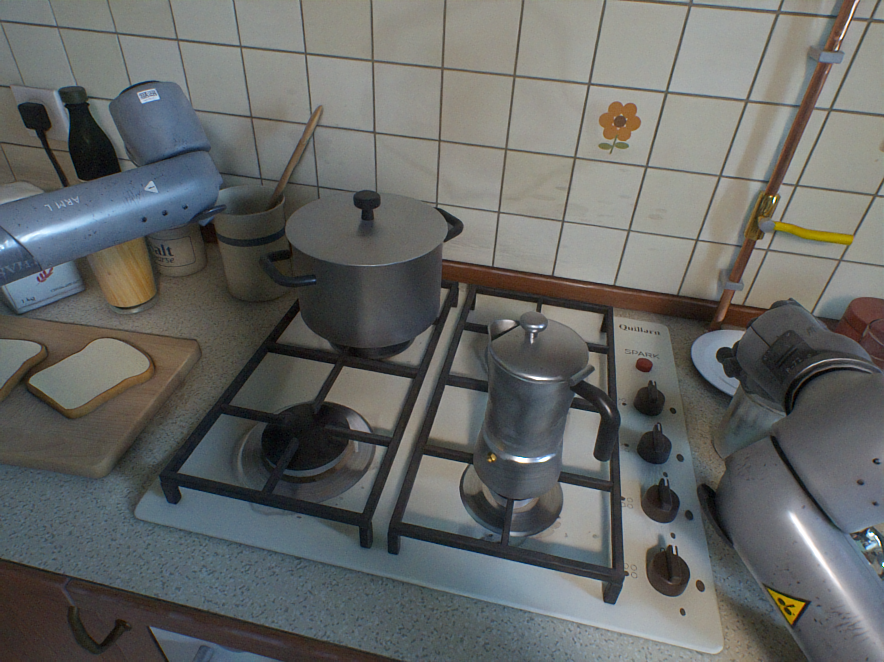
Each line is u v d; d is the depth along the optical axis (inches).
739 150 29.50
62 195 18.72
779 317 17.90
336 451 23.91
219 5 30.70
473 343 31.99
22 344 28.16
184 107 21.51
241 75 32.72
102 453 23.65
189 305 33.90
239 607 19.70
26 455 23.37
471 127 31.73
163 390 26.99
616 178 31.68
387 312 27.14
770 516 12.56
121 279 31.26
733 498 13.28
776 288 33.52
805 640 12.42
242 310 33.79
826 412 12.48
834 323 33.74
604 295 35.81
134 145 21.10
